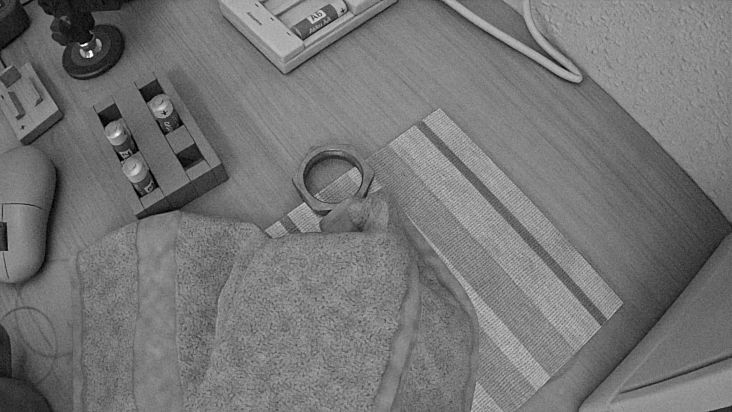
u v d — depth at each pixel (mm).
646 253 396
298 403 314
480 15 490
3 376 312
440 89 455
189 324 350
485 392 353
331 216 387
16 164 385
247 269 355
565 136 437
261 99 450
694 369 217
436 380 332
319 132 437
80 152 431
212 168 395
